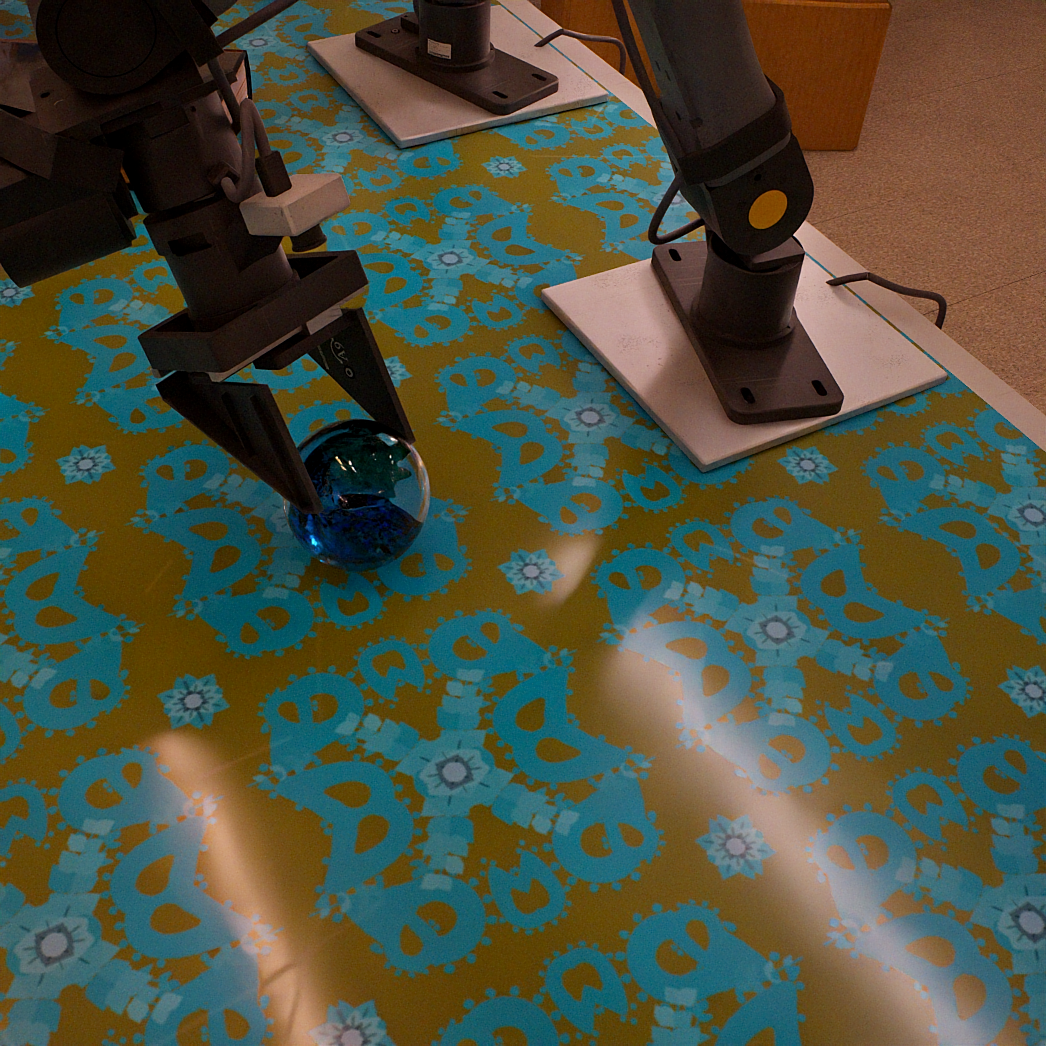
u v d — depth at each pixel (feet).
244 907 1.831
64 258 1.968
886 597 2.311
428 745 2.043
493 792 1.987
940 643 2.239
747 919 1.853
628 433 2.595
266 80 3.597
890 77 9.083
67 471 2.446
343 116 3.466
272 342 2.037
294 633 2.192
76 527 2.343
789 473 2.532
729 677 2.166
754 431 2.571
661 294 2.890
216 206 1.978
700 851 1.929
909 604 2.301
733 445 2.538
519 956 1.798
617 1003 1.755
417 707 2.094
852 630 2.252
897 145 8.375
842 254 3.113
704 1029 1.734
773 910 1.864
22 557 2.285
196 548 2.320
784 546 2.390
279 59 3.692
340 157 3.311
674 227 3.144
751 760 2.049
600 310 2.836
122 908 1.819
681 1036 1.725
